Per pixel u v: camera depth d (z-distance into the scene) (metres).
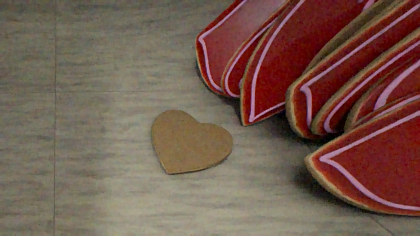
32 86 0.364
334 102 0.277
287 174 0.296
